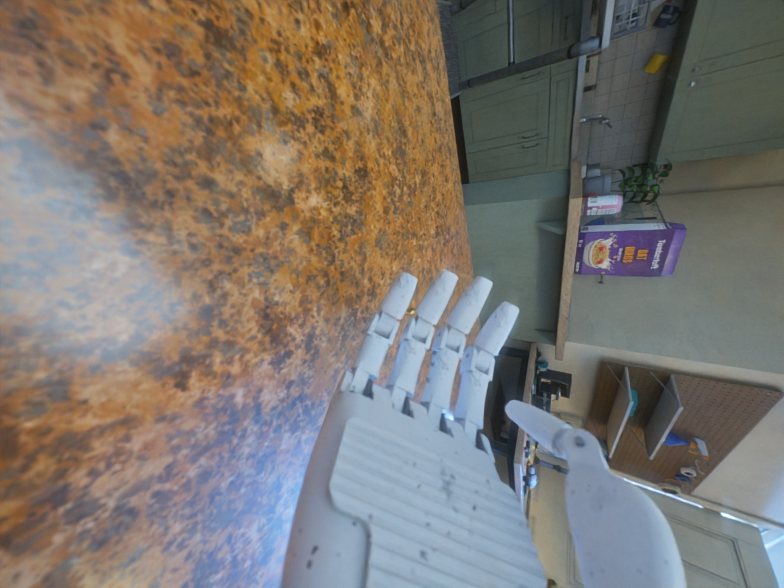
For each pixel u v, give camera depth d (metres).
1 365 0.069
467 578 0.069
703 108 1.774
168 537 0.103
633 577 0.069
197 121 0.102
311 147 0.148
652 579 0.067
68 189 0.077
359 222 0.187
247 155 0.119
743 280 1.497
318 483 0.078
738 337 1.274
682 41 1.714
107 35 0.081
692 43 1.635
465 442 0.117
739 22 1.526
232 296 0.117
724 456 1.479
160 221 0.095
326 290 0.165
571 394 1.763
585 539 0.078
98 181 0.081
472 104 2.107
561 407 1.890
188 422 0.106
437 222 0.304
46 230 0.074
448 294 0.145
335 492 0.070
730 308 1.395
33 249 0.072
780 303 1.341
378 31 0.190
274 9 0.125
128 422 0.091
